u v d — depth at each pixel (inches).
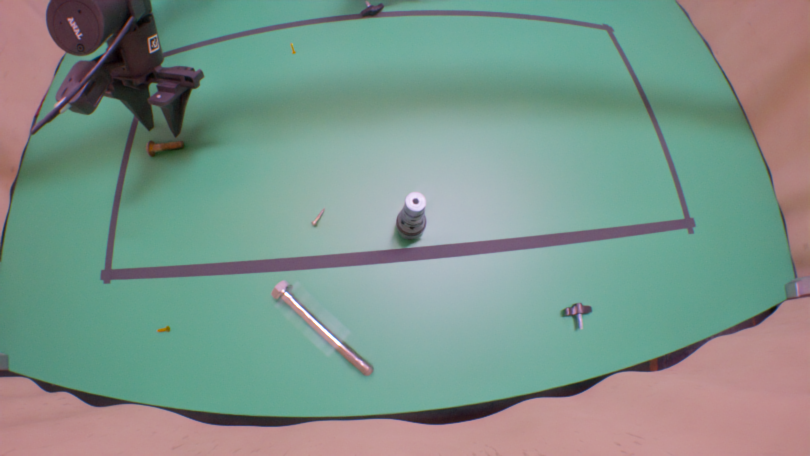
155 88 16.23
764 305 12.17
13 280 12.89
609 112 15.47
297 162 14.57
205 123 15.32
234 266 13.28
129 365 11.95
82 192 14.42
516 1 17.92
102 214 14.02
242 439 9.84
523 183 14.24
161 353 12.18
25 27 13.43
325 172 14.42
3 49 11.79
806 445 2.25
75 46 6.68
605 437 6.69
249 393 11.84
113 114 15.86
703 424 5.37
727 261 13.04
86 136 15.52
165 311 12.71
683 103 15.98
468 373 12.08
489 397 11.79
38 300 12.62
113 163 14.86
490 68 16.10
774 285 12.46
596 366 11.95
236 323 12.63
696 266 13.02
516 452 7.82
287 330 12.58
